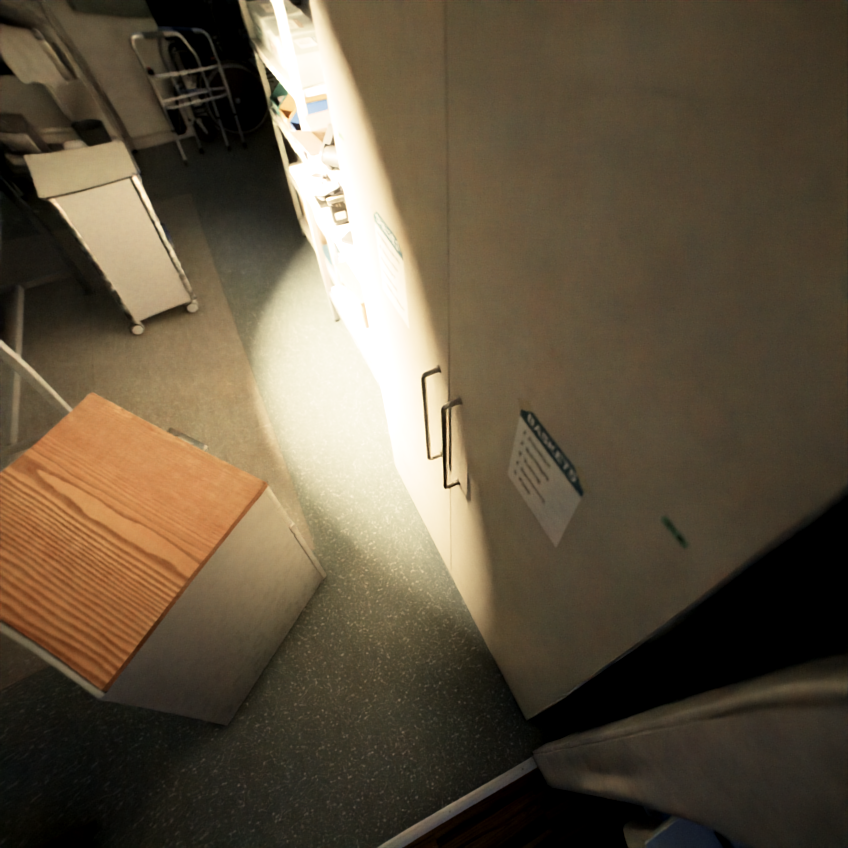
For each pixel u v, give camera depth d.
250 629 1.597
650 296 0.382
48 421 2.541
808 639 0.610
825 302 0.259
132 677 1.143
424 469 1.546
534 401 0.640
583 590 0.731
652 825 0.933
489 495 0.992
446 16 0.483
